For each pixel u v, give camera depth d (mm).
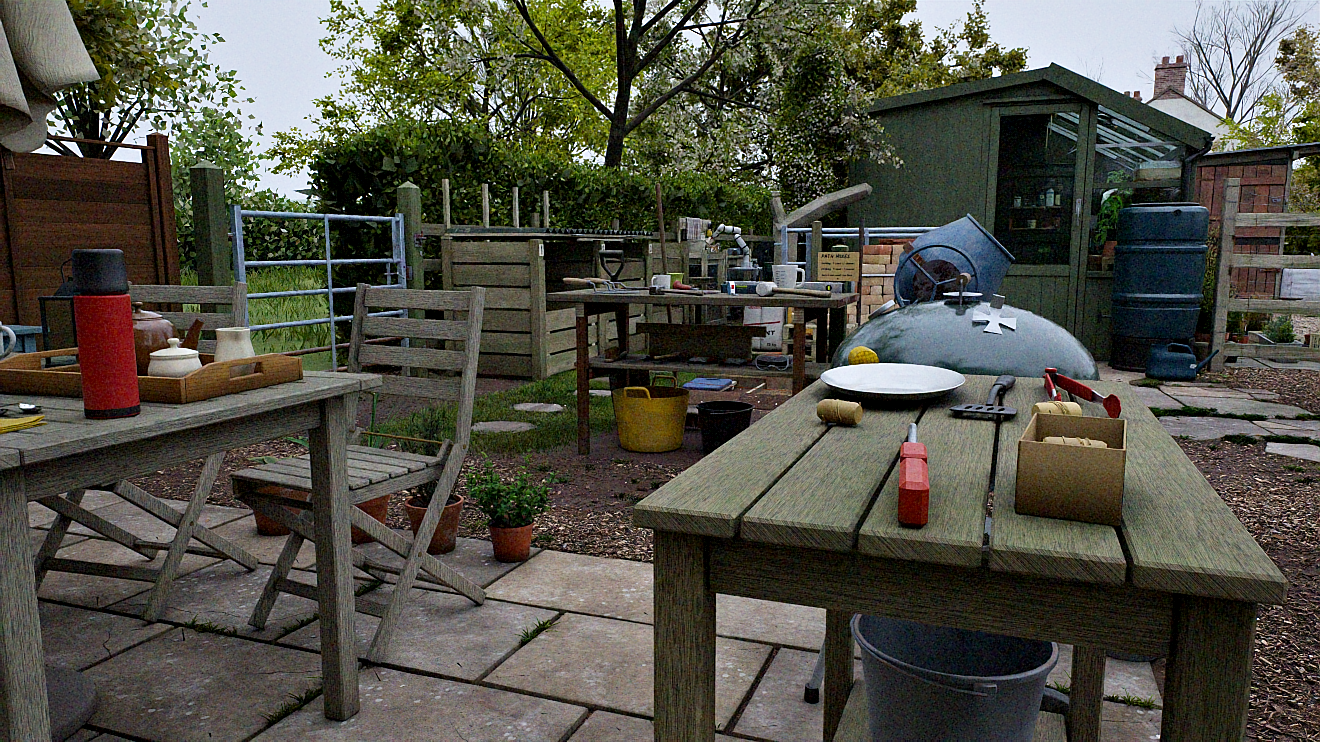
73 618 2492
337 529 1893
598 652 2269
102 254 1403
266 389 1725
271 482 2189
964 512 728
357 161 7049
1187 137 7401
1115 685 2110
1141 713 1987
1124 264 7231
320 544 1901
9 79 1661
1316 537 3176
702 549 758
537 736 1888
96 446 1325
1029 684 1185
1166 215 6966
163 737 1892
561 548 3079
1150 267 7061
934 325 1846
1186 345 6818
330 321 5910
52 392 1645
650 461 4282
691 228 12300
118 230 4651
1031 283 8049
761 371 4115
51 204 4325
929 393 1172
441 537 2976
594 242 7606
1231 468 4168
